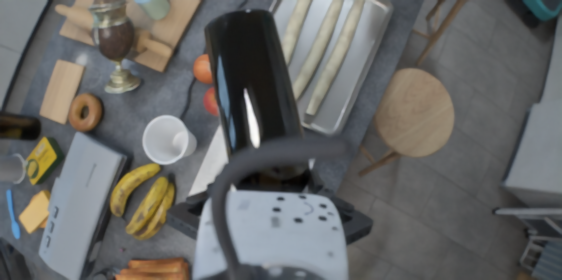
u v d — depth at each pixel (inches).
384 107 34.03
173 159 23.37
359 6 22.54
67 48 26.45
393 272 61.11
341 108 24.67
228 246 4.53
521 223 56.87
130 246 27.71
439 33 43.23
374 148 59.08
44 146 26.10
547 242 50.01
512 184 50.92
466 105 55.97
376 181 59.69
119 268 28.09
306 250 6.31
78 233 25.17
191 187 26.57
